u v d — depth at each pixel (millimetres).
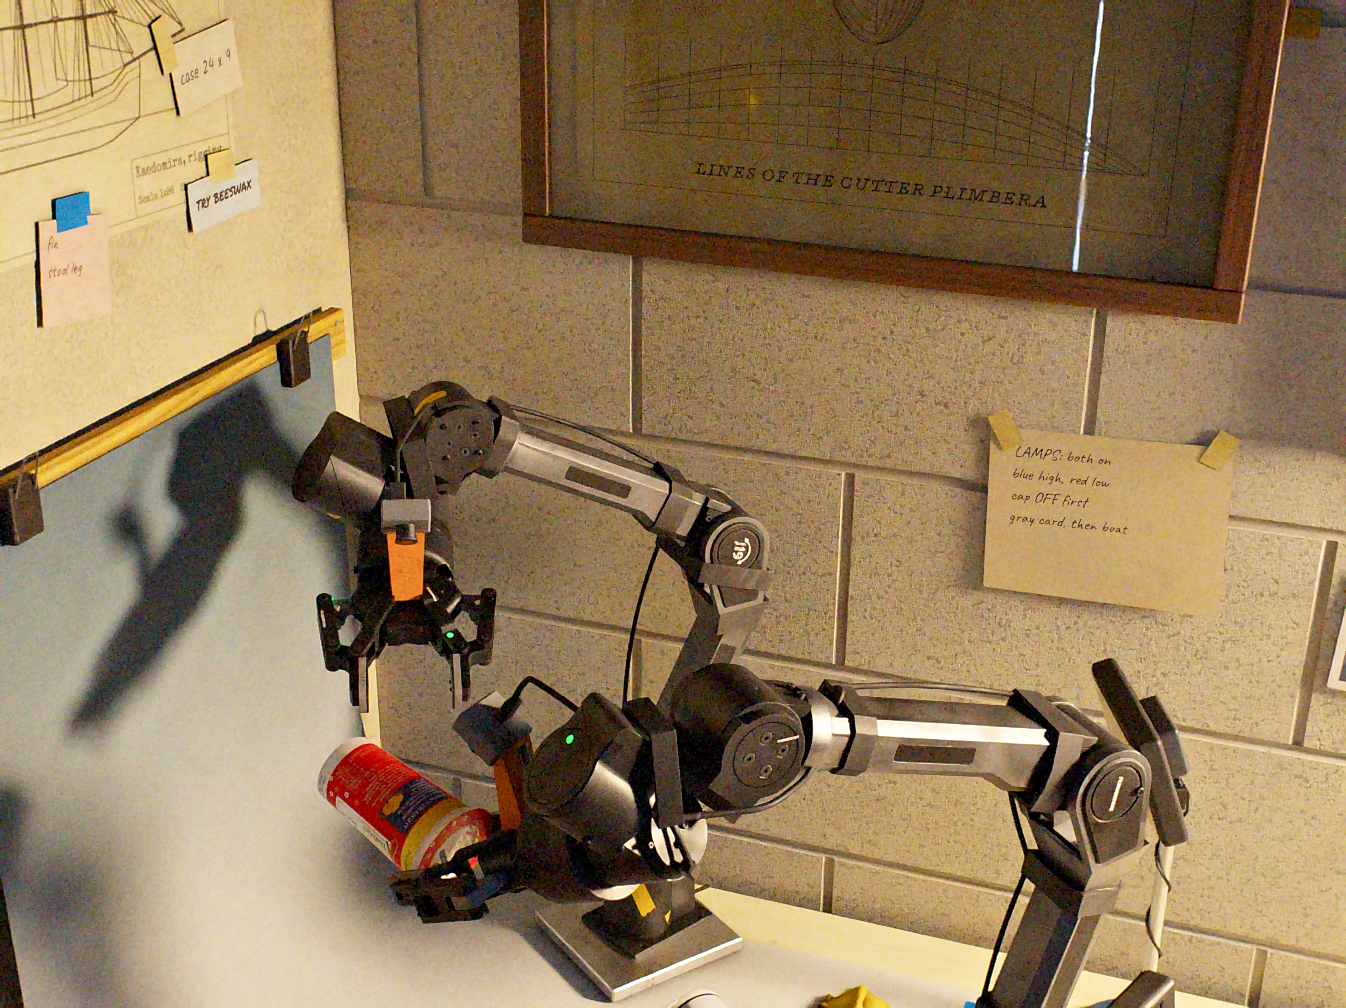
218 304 1463
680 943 1647
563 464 1434
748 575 1522
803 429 1557
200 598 1451
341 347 1618
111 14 1281
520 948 1663
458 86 1551
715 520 1507
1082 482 1483
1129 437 1457
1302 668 1479
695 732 1029
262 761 1579
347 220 1642
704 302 1545
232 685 1515
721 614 1534
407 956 1638
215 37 1399
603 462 1455
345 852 1683
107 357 1335
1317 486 1418
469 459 1388
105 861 1376
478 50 1532
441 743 1832
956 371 1488
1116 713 1388
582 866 1048
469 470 1391
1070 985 1226
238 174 1456
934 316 1477
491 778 1830
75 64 1251
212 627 1474
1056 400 1467
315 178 1578
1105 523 1489
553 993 1602
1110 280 1397
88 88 1268
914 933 1692
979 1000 1251
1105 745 1145
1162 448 1449
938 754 1089
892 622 1597
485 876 1082
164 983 1451
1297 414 1402
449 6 1526
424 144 1586
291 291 1568
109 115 1295
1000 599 1551
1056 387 1463
